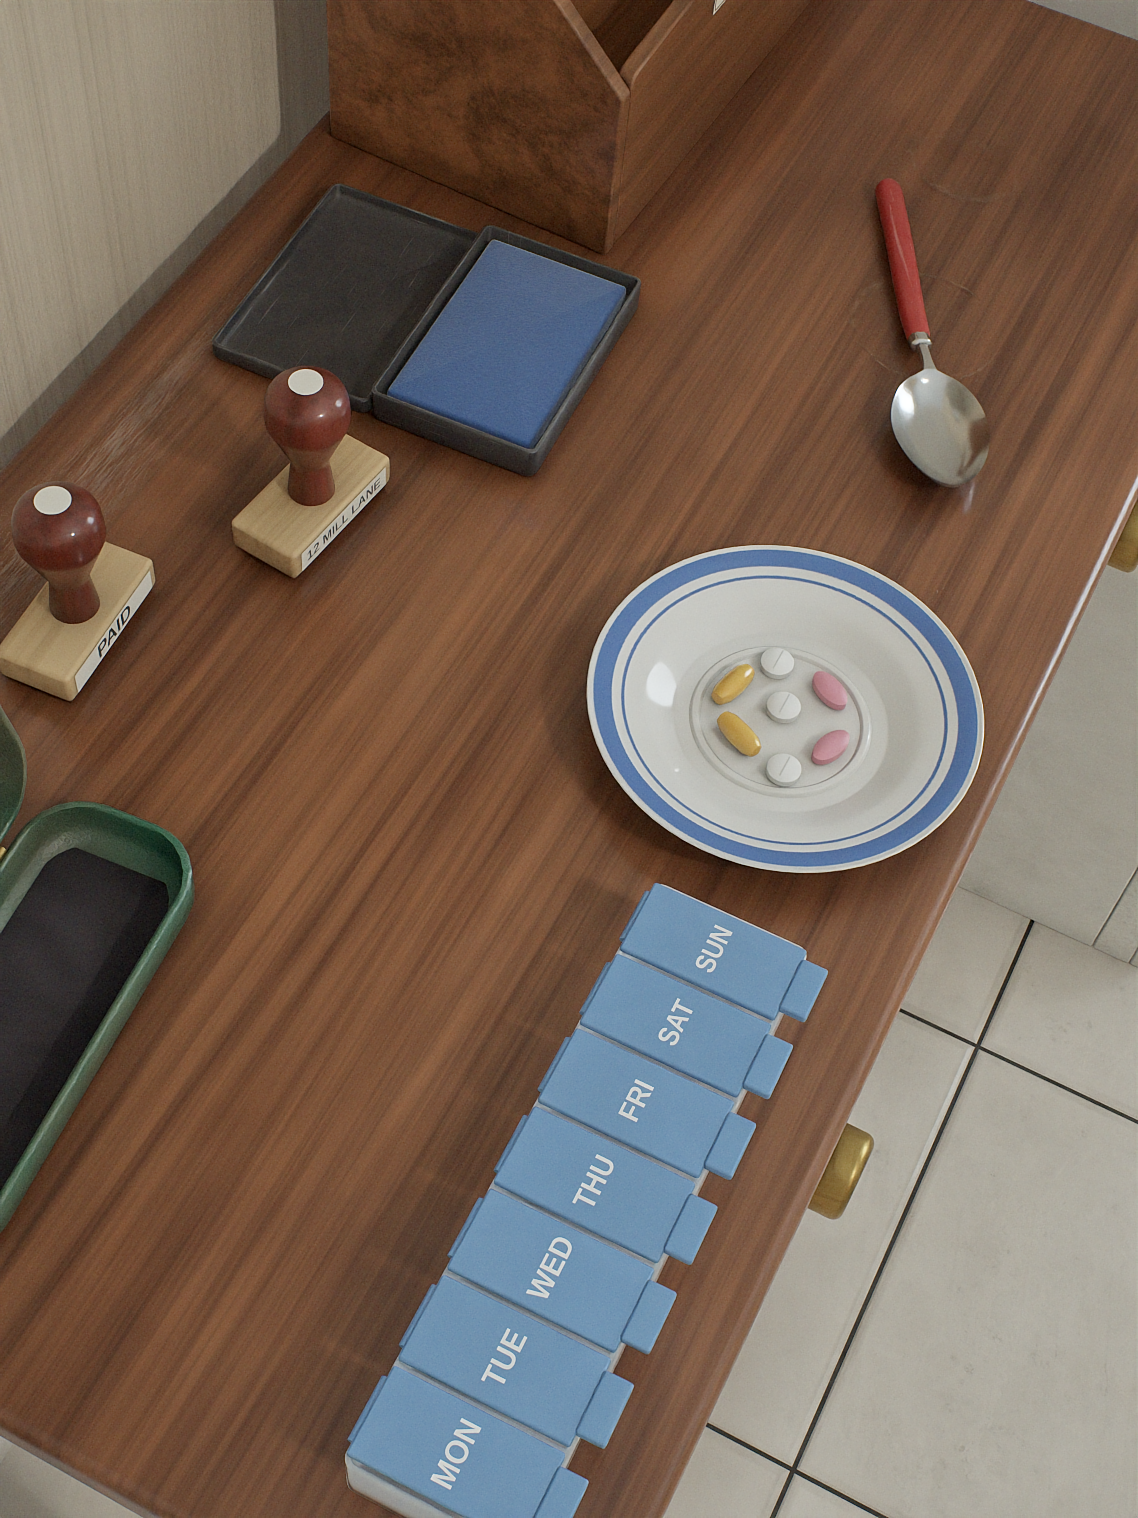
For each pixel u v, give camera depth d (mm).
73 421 810
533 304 844
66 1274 622
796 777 727
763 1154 659
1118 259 904
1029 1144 1516
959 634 782
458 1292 597
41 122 763
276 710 741
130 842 699
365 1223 637
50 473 795
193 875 701
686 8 834
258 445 810
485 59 834
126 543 779
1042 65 975
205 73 858
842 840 707
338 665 754
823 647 765
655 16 934
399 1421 575
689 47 858
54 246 808
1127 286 895
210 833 711
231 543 782
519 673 757
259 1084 660
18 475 793
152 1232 631
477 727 743
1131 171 937
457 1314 593
